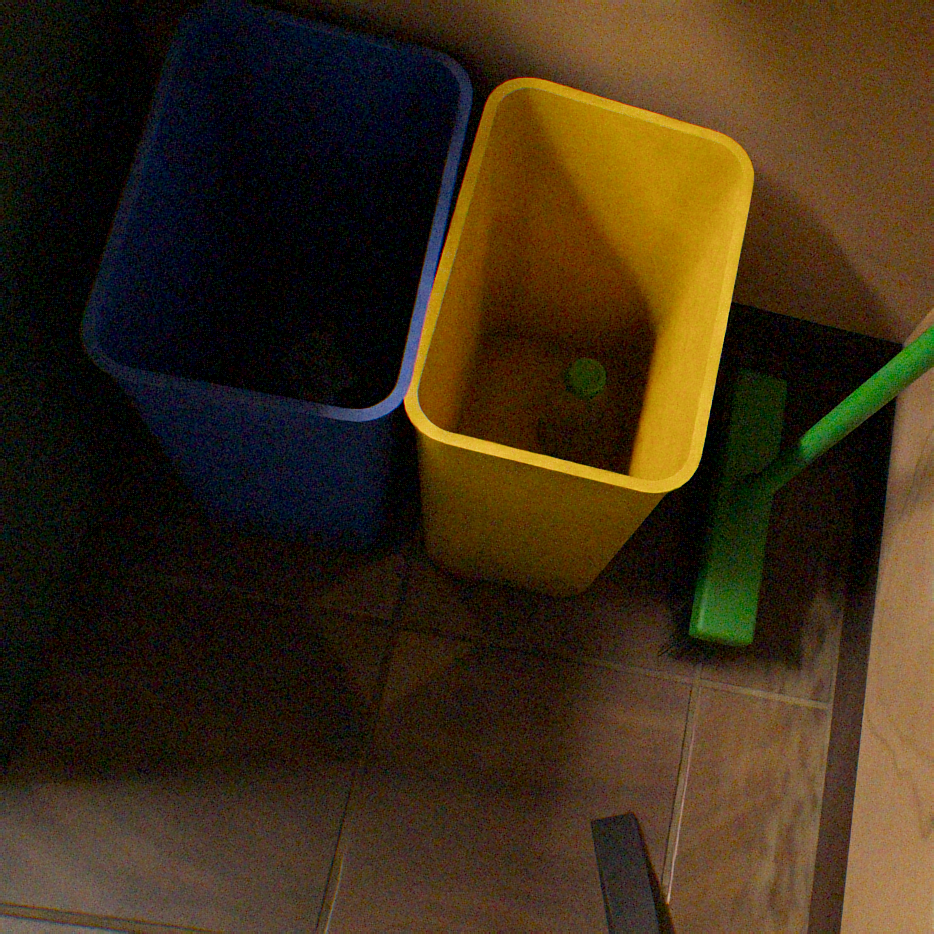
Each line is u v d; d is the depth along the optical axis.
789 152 1.082
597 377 1.198
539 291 1.265
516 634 1.261
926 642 1.097
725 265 0.991
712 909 1.225
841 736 1.268
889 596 1.219
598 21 0.966
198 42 0.962
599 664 1.274
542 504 1.002
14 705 1.094
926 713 1.061
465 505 1.039
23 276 0.907
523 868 1.194
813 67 0.981
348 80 1.014
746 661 1.311
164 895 1.114
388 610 1.237
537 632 1.267
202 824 1.139
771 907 1.239
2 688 1.055
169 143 0.940
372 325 1.319
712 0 0.930
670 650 1.295
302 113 1.056
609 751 1.248
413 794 1.190
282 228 1.214
